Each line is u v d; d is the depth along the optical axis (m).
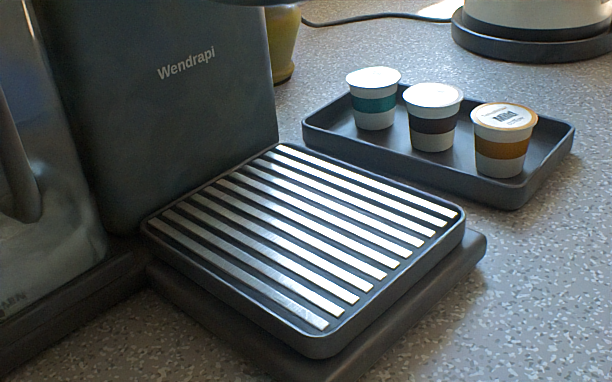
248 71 0.400
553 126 0.451
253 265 0.321
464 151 0.460
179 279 0.349
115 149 0.349
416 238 0.322
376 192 0.385
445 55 0.635
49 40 0.313
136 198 0.371
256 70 0.405
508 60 0.605
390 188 0.365
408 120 0.466
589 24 0.575
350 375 0.283
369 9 0.802
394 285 0.298
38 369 0.332
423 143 0.462
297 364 0.285
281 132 0.534
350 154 0.470
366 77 0.497
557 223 0.379
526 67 0.585
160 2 0.337
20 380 0.327
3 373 0.323
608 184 0.406
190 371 0.318
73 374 0.326
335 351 0.280
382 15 0.763
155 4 0.335
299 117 0.554
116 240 0.390
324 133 0.479
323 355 0.278
